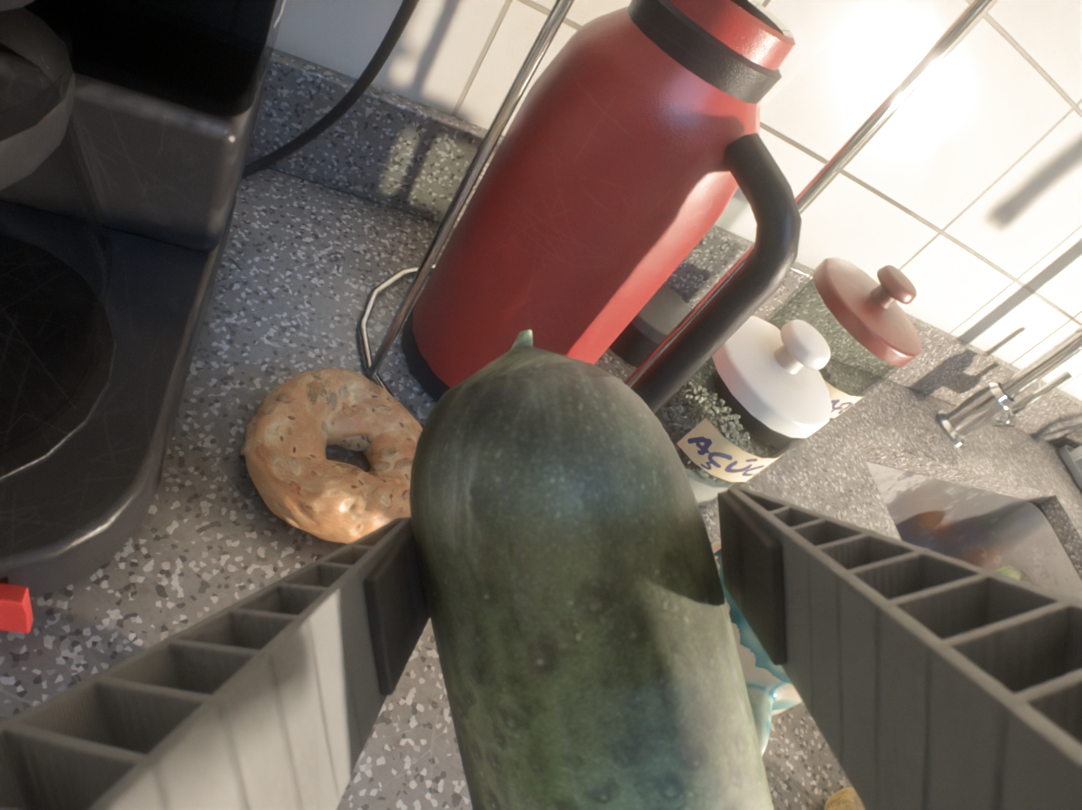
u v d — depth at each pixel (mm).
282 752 62
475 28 391
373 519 286
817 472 533
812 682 79
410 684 275
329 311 384
